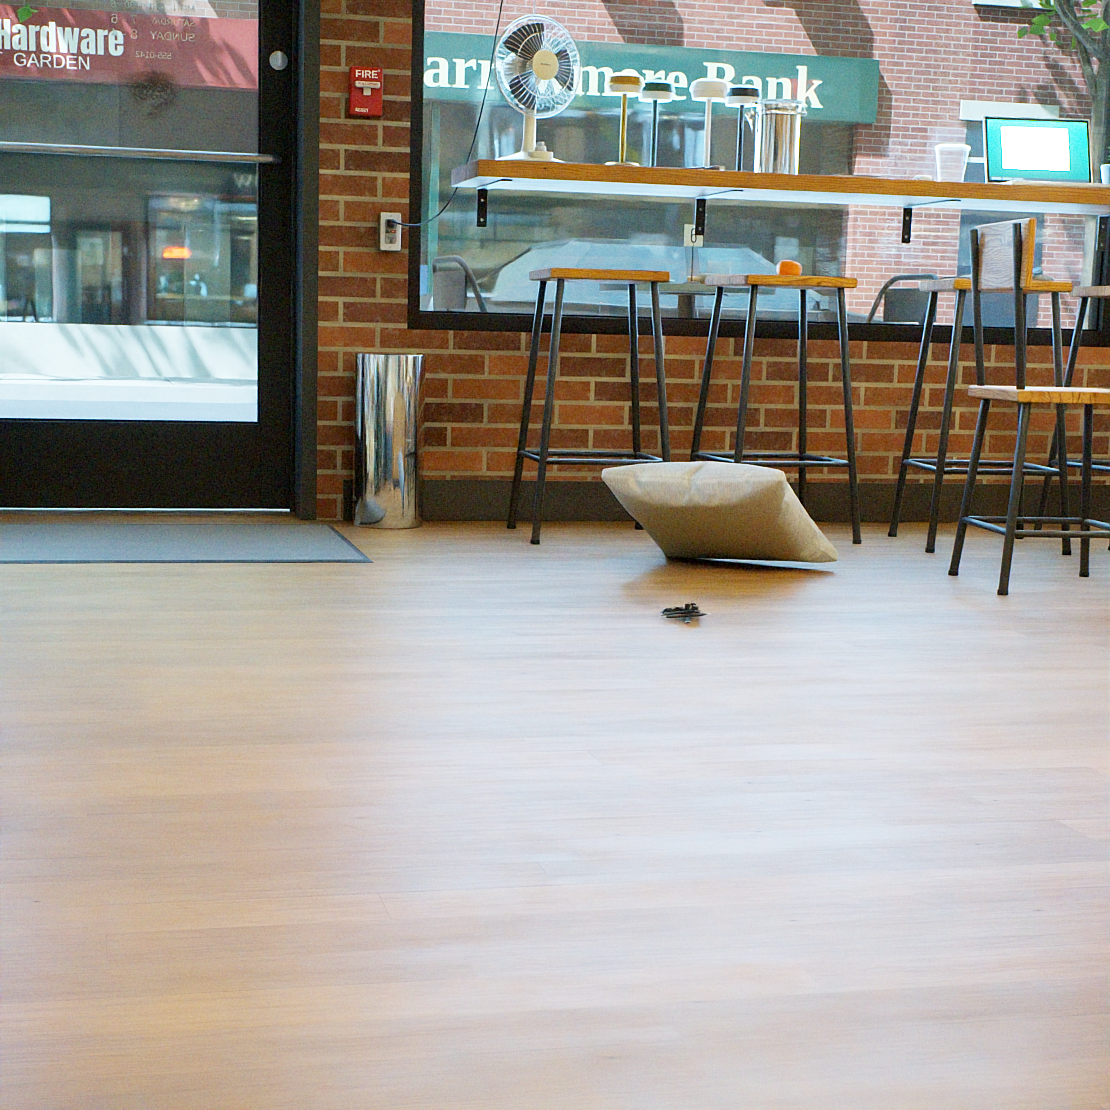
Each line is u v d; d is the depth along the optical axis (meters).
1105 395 4.030
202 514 5.323
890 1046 1.454
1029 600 3.998
